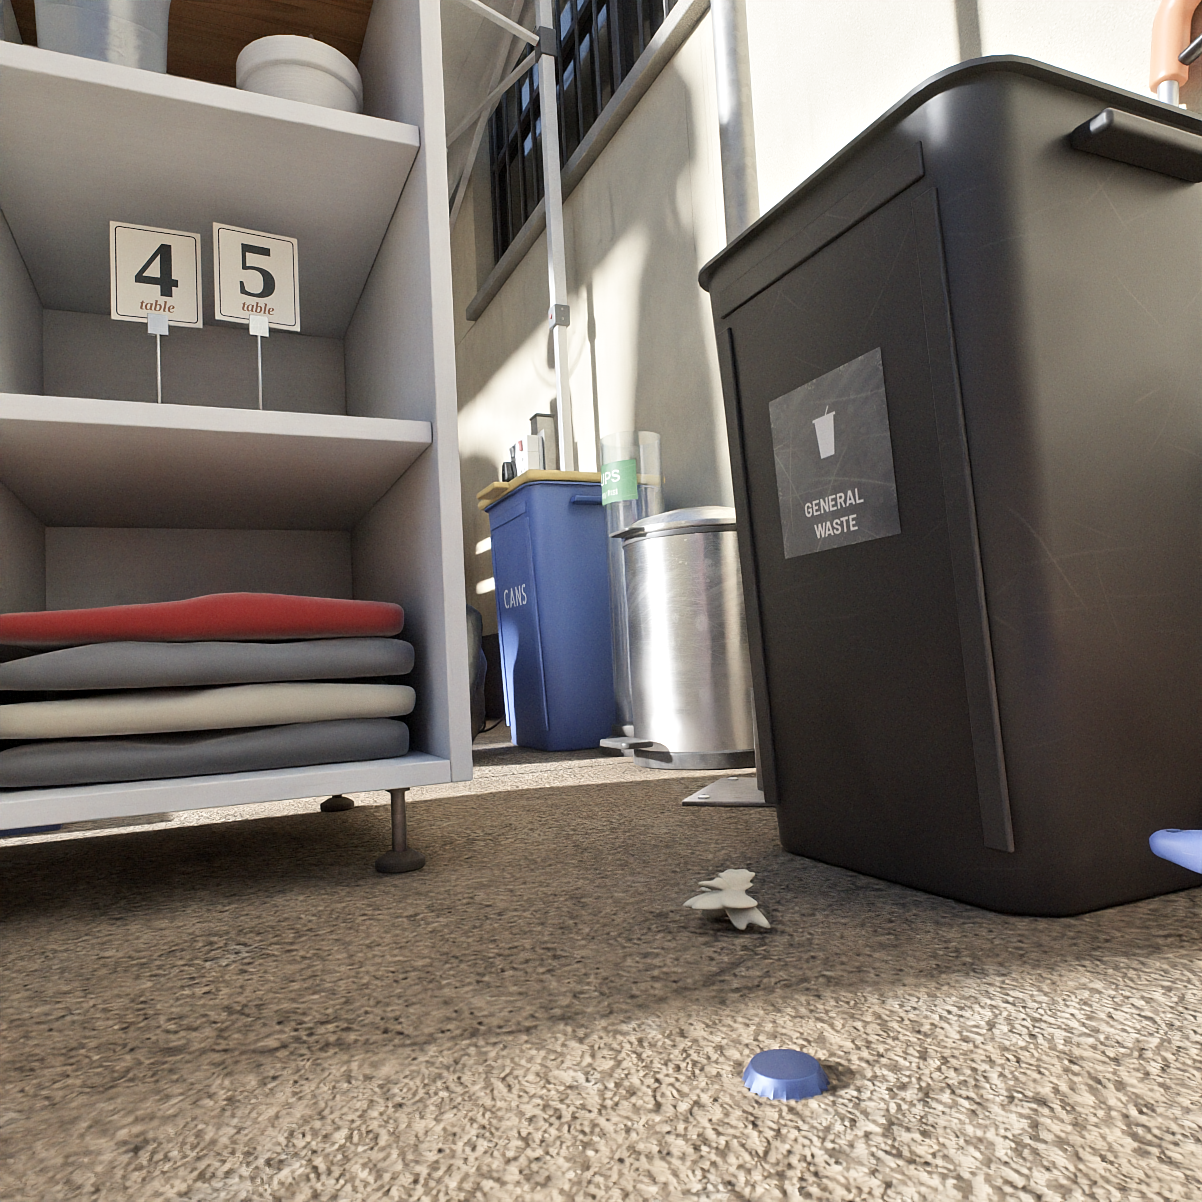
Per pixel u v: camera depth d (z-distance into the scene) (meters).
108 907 0.626
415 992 0.426
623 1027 0.372
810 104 1.370
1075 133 0.502
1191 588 0.537
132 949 0.521
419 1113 0.308
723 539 1.243
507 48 2.483
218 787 0.609
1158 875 0.515
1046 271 0.494
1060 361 0.496
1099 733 0.498
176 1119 0.313
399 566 0.837
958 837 0.521
